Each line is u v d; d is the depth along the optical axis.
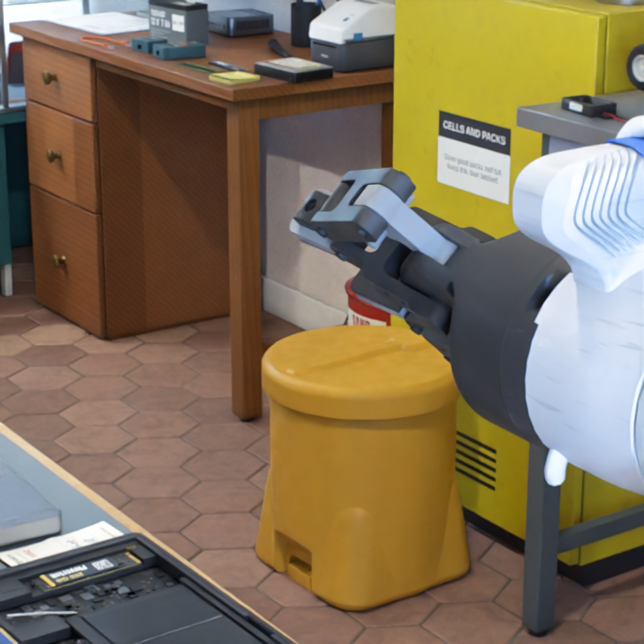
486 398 0.593
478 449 3.168
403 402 2.863
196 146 4.301
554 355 0.556
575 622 2.929
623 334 0.537
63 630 1.181
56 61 4.225
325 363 2.952
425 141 3.139
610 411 0.537
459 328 0.596
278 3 4.258
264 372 2.974
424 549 2.991
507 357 0.574
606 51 2.738
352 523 2.926
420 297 0.635
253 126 3.592
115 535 1.375
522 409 0.575
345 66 3.679
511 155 2.943
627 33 2.751
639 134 0.561
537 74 2.851
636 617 2.945
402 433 2.896
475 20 2.960
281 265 4.462
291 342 3.078
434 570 3.025
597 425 0.542
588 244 0.542
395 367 2.954
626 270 0.553
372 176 0.625
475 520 3.286
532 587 2.852
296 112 3.648
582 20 2.739
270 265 4.508
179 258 4.358
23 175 5.088
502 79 2.928
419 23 3.092
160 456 3.614
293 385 2.895
